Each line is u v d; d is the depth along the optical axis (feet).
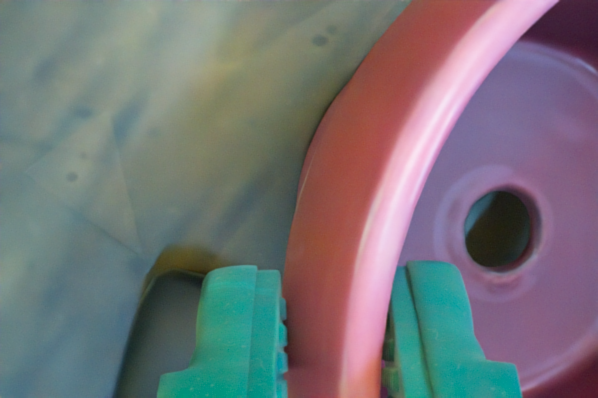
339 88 1.074
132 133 1.065
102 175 1.066
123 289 1.074
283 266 1.081
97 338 1.075
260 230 1.078
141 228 1.071
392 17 1.072
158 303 1.016
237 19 1.064
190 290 1.015
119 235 1.070
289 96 1.071
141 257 1.073
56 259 1.069
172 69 1.063
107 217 1.069
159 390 0.489
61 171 1.064
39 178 1.063
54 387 1.076
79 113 1.061
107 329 1.075
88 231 1.068
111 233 1.070
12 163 1.060
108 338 1.076
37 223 1.065
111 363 1.078
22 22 1.052
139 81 1.062
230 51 1.065
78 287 1.071
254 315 0.553
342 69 1.073
